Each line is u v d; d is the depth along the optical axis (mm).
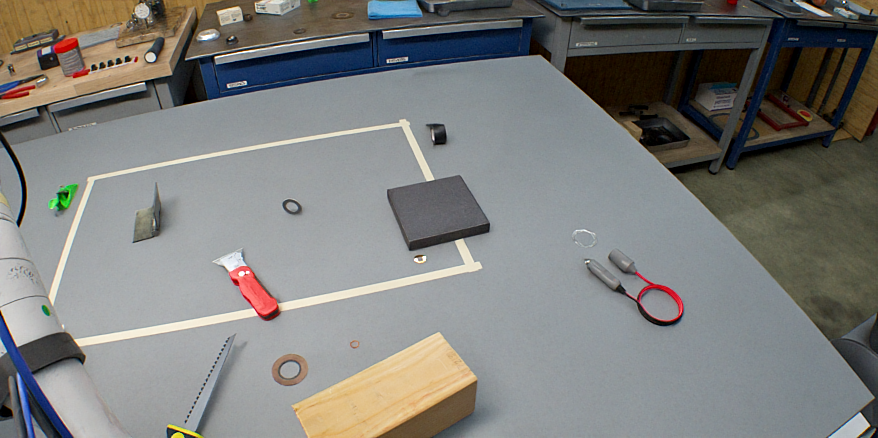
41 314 229
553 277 803
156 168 1019
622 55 2377
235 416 592
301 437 577
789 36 1920
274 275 791
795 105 2749
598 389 640
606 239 874
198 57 1228
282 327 711
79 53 1165
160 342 672
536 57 1505
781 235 2017
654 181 1015
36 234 837
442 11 1459
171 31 1346
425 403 532
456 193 929
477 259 832
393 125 1162
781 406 597
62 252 803
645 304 757
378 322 727
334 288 775
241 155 1060
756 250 1941
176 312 718
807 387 617
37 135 1191
